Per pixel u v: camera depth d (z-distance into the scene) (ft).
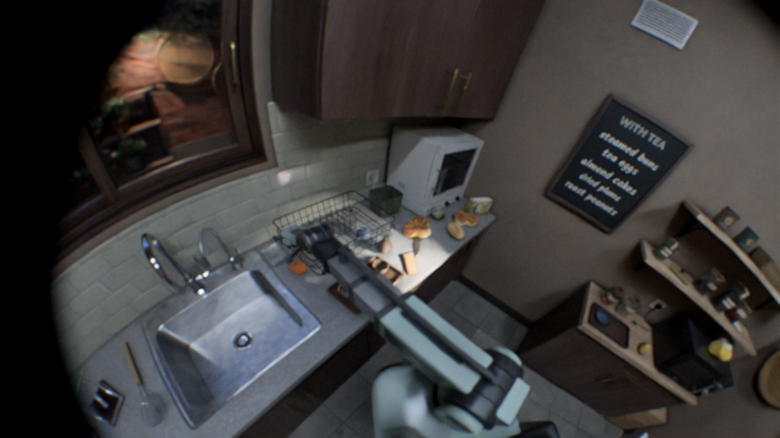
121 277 1.007
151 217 1.141
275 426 2.117
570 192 3.626
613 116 2.580
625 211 3.283
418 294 4.093
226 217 1.904
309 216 3.009
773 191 1.734
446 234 3.846
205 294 1.831
